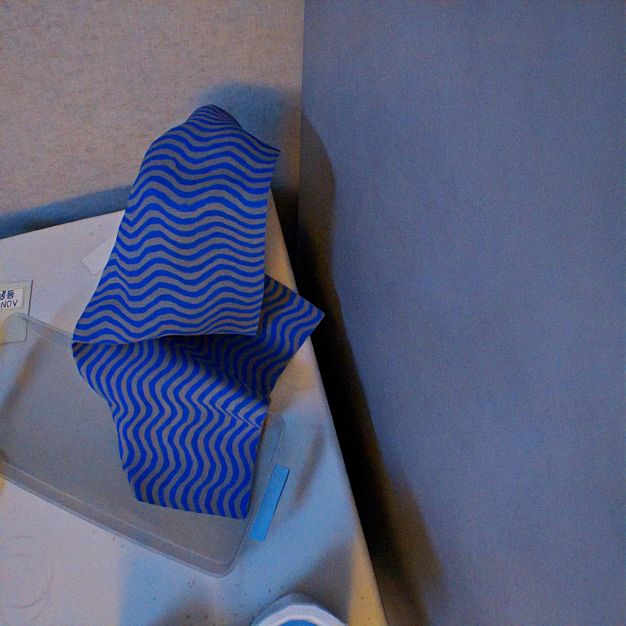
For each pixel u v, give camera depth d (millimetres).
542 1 119
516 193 159
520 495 197
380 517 525
